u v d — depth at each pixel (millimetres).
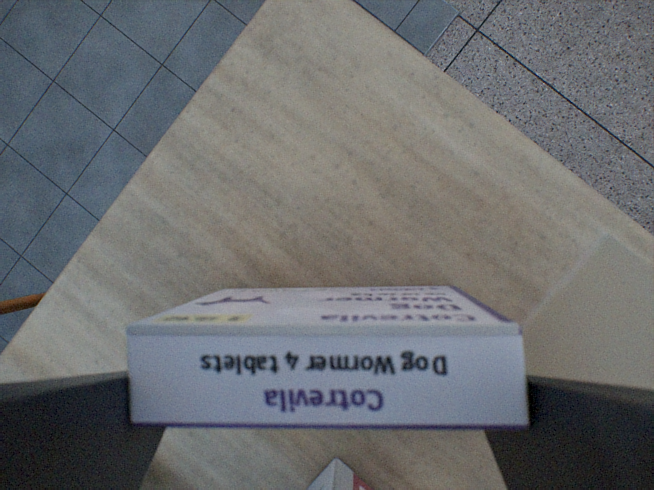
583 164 965
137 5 1017
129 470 88
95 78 1029
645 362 140
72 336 153
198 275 149
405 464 147
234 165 147
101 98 1030
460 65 976
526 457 85
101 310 152
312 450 149
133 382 87
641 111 954
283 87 146
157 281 150
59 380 77
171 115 1020
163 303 151
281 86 146
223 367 86
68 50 1031
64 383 72
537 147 142
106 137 1032
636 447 55
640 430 54
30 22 1036
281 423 85
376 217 145
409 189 144
